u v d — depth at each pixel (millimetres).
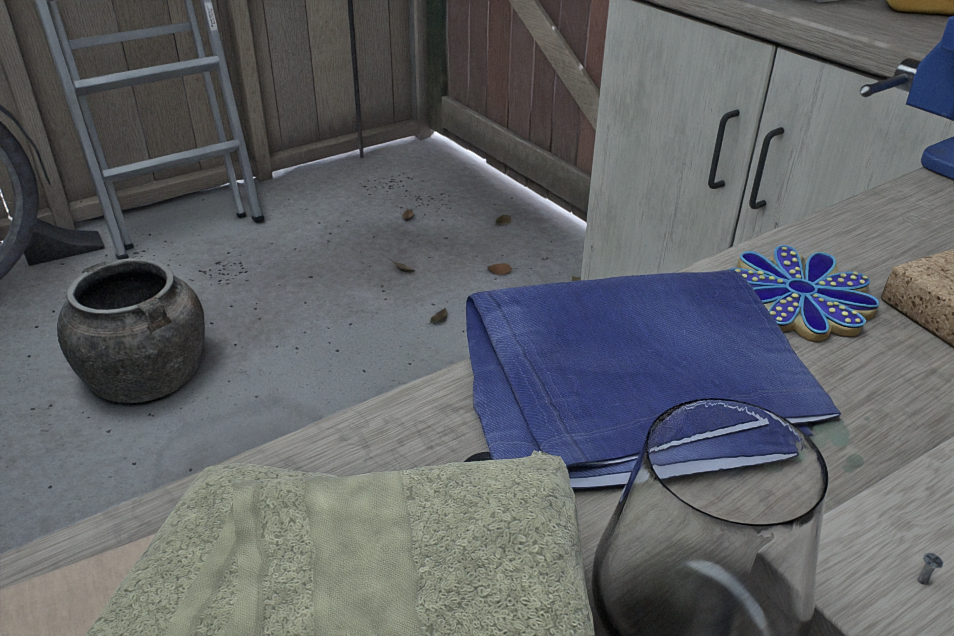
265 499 350
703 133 1342
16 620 350
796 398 468
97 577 369
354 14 2647
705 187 1377
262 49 2528
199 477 400
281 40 2548
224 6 2399
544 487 336
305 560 334
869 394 486
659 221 1496
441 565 315
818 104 1154
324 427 457
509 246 2378
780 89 1196
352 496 349
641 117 1446
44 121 2273
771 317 530
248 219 2488
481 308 512
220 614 331
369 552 331
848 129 1129
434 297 2160
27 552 386
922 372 504
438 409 470
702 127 1340
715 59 1274
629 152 1500
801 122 1186
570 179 2385
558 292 527
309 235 2415
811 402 467
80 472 1640
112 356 1665
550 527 321
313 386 1862
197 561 355
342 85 2746
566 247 2378
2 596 360
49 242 2250
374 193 2638
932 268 547
